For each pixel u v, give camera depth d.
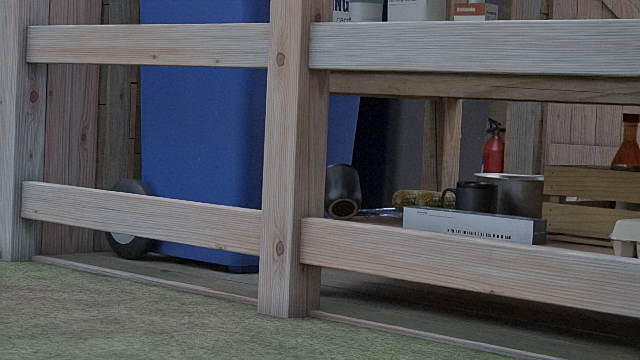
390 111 3.532
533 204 2.867
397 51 2.500
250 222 2.781
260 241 2.725
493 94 2.542
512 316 2.755
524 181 2.853
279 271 2.687
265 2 3.137
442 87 2.627
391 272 2.515
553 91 2.448
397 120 3.532
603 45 2.194
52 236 3.436
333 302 2.837
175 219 2.948
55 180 3.431
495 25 2.344
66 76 3.432
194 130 3.262
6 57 3.357
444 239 2.427
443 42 2.425
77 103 3.462
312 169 2.691
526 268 2.303
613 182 2.583
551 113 4.841
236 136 3.163
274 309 2.698
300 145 2.663
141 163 3.628
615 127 4.707
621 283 2.174
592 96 2.391
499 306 2.887
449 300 2.945
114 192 3.123
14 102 3.334
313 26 2.651
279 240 2.686
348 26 2.586
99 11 3.490
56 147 3.426
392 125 3.535
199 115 3.246
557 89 2.442
